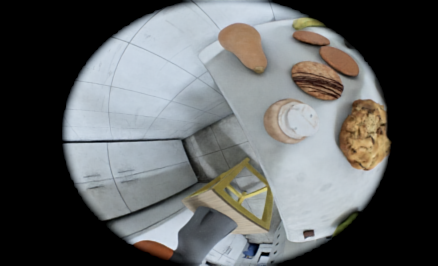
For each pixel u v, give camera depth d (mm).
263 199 701
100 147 260
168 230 189
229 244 373
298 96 75
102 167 222
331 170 54
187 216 364
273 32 67
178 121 639
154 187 516
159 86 260
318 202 51
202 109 597
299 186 71
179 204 483
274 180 86
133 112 309
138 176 457
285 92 82
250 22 74
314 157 67
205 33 108
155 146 745
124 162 410
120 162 378
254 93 99
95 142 245
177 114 536
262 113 95
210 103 554
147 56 113
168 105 408
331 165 55
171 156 855
